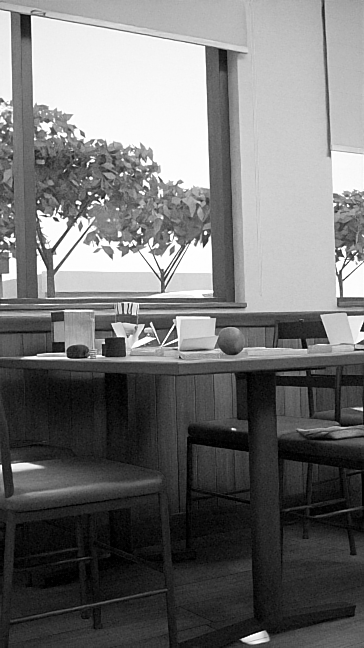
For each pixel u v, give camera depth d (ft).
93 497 6.315
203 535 11.244
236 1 11.662
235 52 11.798
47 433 10.129
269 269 11.964
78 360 7.593
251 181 11.837
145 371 6.600
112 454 9.533
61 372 10.245
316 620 7.819
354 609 7.863
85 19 10.405
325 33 12.638
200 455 11.262
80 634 7.638
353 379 10.512
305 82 12.404
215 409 11.406
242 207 11.744
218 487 11.400
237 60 11.765
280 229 12.086
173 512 11.020
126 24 10.739
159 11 11.002
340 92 12.637
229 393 11.531
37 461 7.370
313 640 7.310
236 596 8.622
